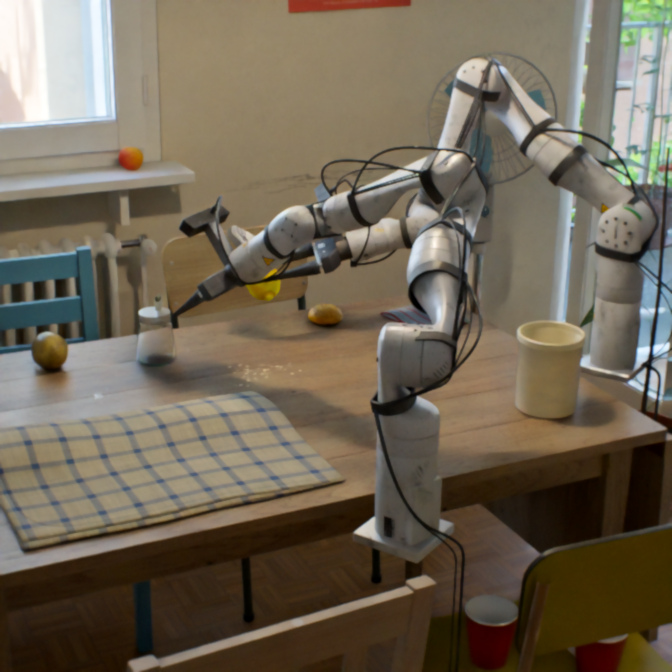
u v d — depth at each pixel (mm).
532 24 3977
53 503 2020
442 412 2389
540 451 2241
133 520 1975
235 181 3712
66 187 3330
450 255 1949
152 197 3615
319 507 2048
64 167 3475
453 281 1916
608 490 2380
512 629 2113
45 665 2876
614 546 1792
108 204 3561
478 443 2267
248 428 2277
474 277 3861
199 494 2055
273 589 3184
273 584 3206
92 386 2477
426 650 2189
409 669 1726
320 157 3807
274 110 3691
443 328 1823
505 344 2722
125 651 2930
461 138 2542
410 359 1800
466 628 2253
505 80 2543
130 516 1986
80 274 3015
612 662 2075
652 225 2482
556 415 2366
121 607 3098
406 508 1885
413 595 1660
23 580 1857
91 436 2208
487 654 2122
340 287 3990
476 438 2286
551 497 2744
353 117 3811
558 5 3995
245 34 3575
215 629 3018
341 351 2669
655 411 2569
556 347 2311
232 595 3156
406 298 2989
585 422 2358
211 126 3622
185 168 3512
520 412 2395
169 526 1974
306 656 1613
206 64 3554
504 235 4201
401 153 3925
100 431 2230
